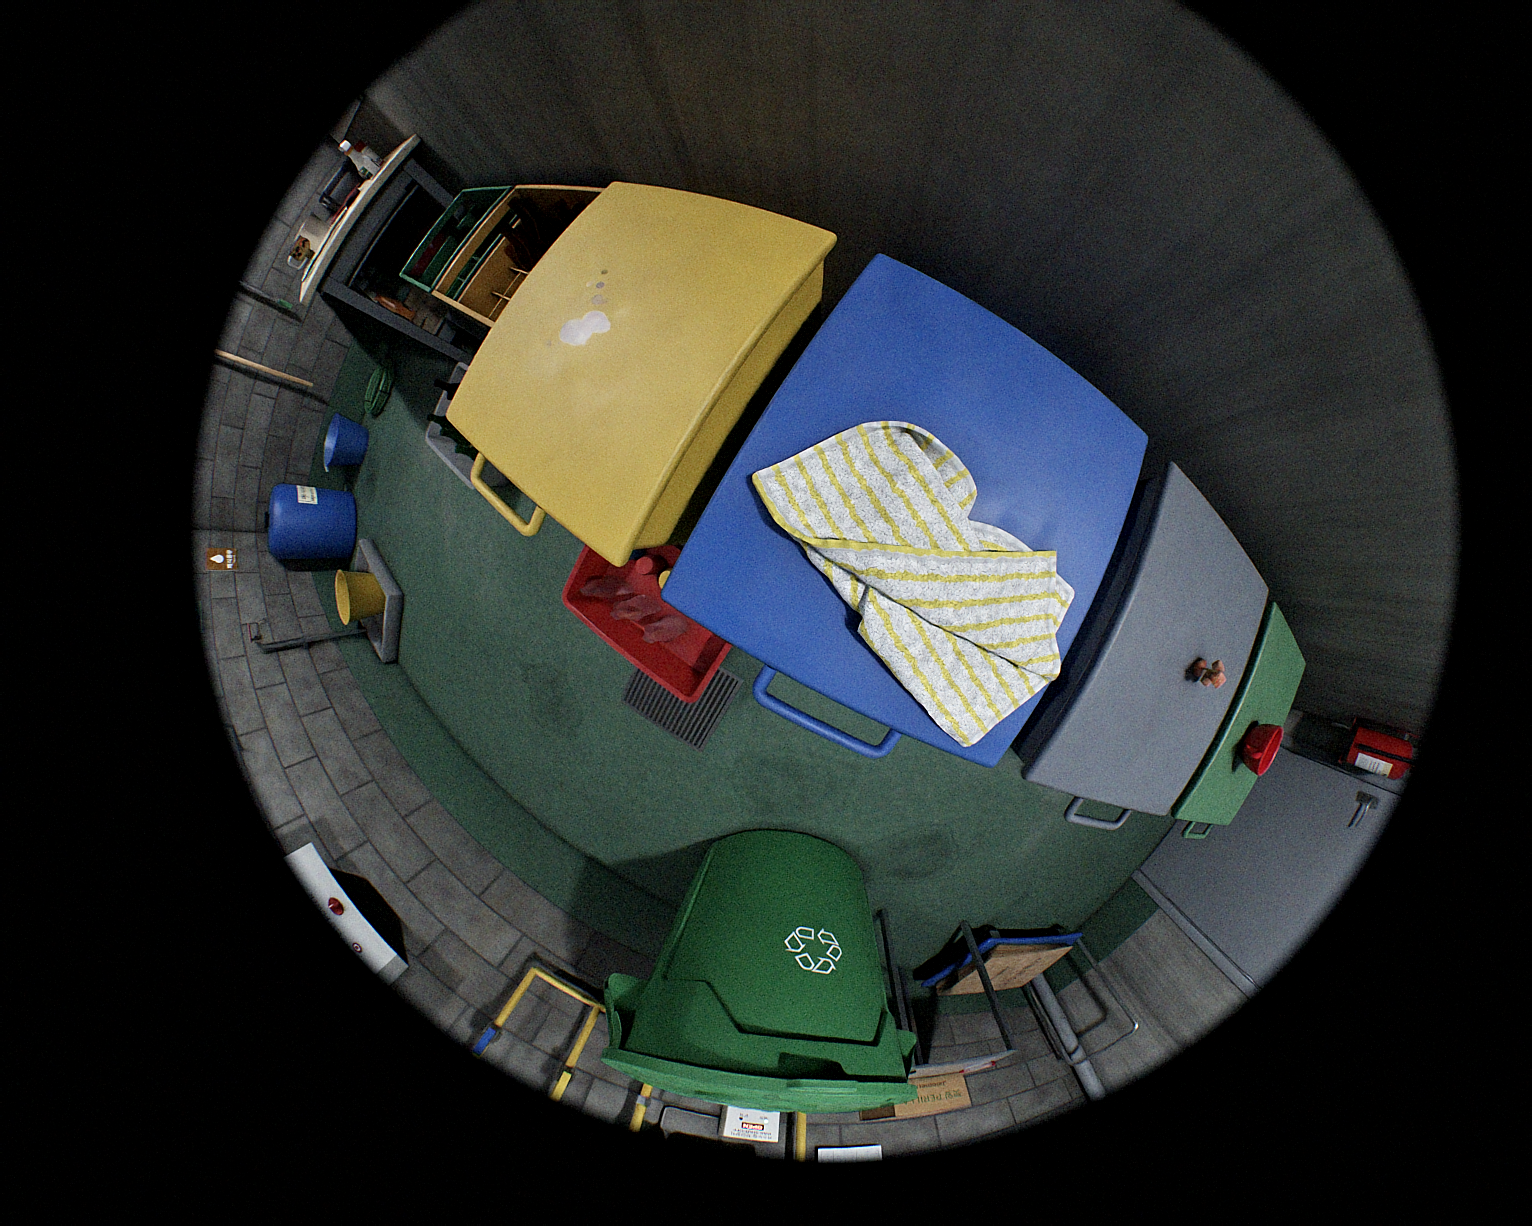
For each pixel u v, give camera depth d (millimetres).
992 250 320
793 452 317
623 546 313
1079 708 310
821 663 310
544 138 294
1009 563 299
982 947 751
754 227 326
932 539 288
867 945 543
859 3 84
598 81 183
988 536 311
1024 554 306
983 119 170
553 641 934
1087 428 321
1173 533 319
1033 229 261
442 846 458
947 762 934
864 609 296
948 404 320
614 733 926
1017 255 306
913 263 409
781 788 926
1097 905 897
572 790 912
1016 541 311
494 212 408
